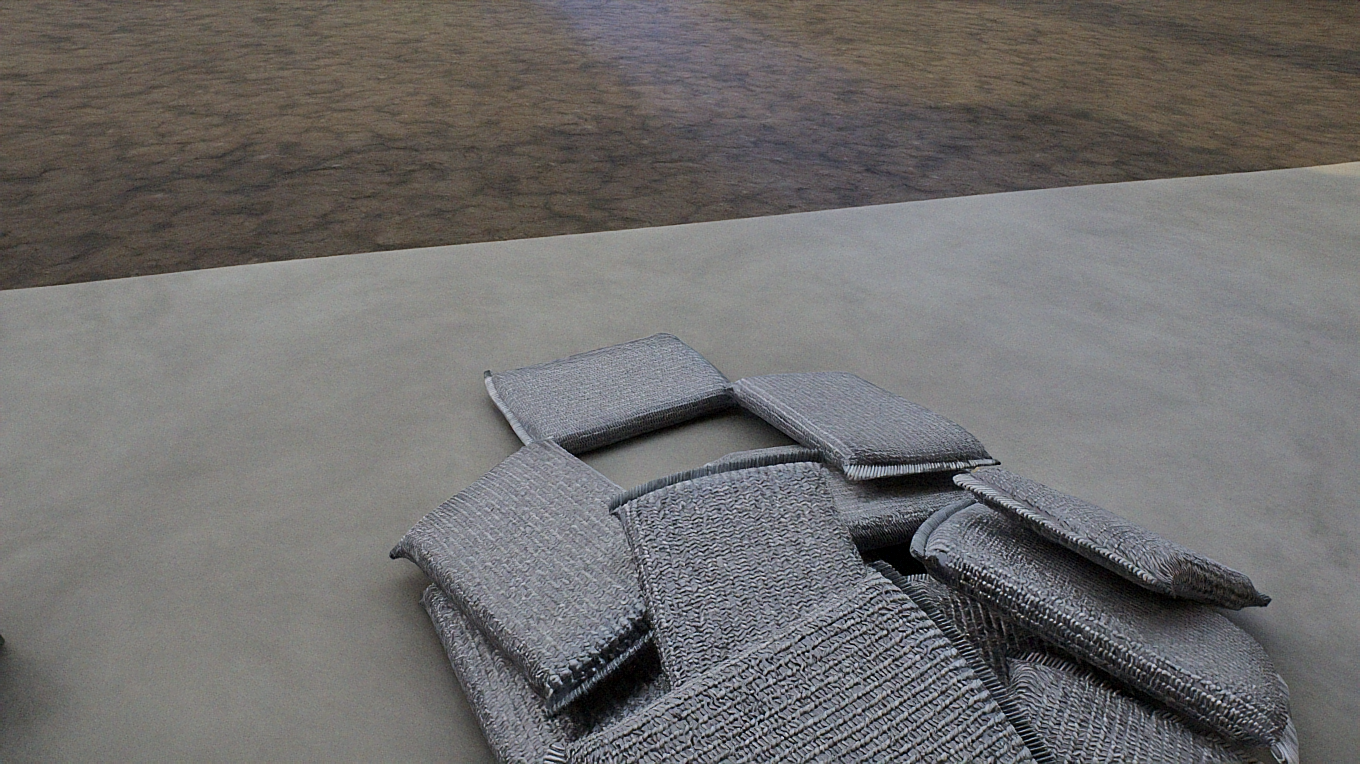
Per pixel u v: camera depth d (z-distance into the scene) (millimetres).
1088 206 764
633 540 292
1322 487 433
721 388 469
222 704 307
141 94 995
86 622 335
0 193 719
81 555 366
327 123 909
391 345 523
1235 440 466
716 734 233
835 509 303
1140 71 1266
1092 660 272
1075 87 1157
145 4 1493
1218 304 608
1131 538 283
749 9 1582
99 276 594
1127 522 343
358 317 551
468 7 1514
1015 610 283
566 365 483
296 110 947
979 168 849
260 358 506
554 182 780
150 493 402
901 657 251
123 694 308
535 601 301
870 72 1184
